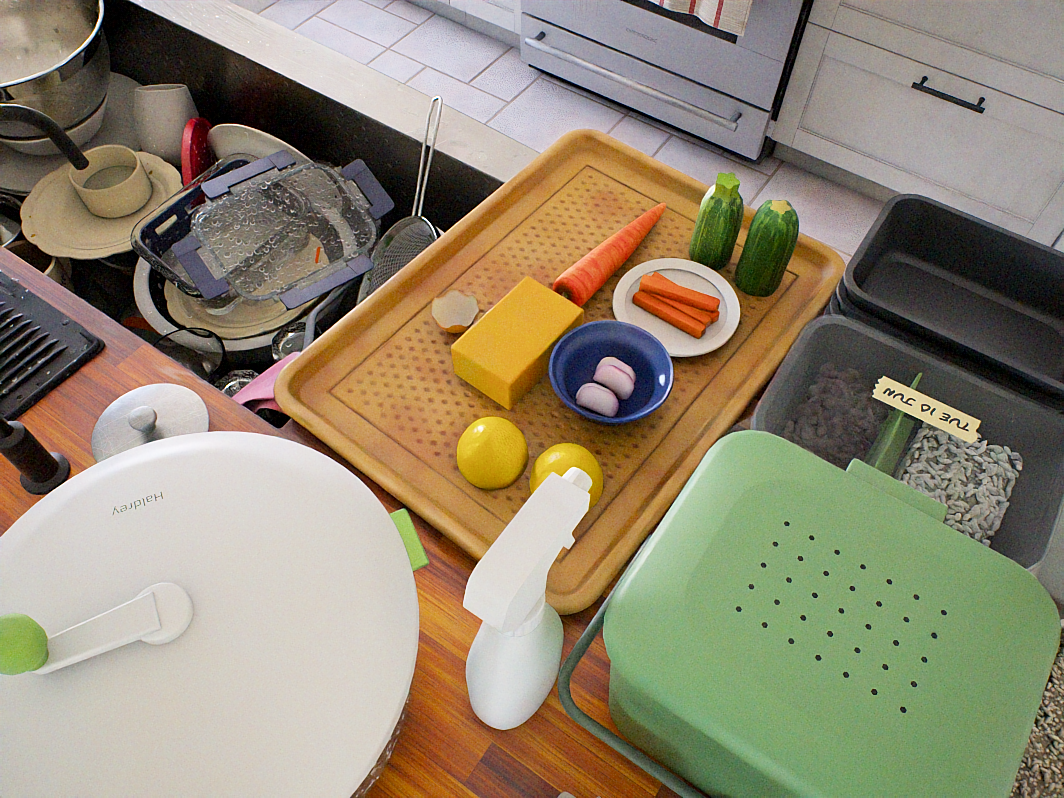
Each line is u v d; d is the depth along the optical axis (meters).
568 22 2.219
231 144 1.089
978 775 0.394
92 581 0.450
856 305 0.652
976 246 0.693
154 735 0.408
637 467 0.681
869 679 0.416
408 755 0.563
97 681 0.420
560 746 0.567
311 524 0.476
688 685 0.417
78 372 0.735
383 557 0.475
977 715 0.408
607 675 0.595
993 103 1.799
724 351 0.749
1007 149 1.858
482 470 0.649
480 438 0.646
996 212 1.967
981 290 0.709
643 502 0.661
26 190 1.131
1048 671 0.431
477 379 0.706
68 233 1.086
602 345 0.715
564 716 0.578
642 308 0.763
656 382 0.690
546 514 0.424
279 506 0.482
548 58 2.344
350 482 0.508
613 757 0.564
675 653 0.424
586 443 0.693
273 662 0.429
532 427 0.700
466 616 0.617
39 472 0.655
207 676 0.422
